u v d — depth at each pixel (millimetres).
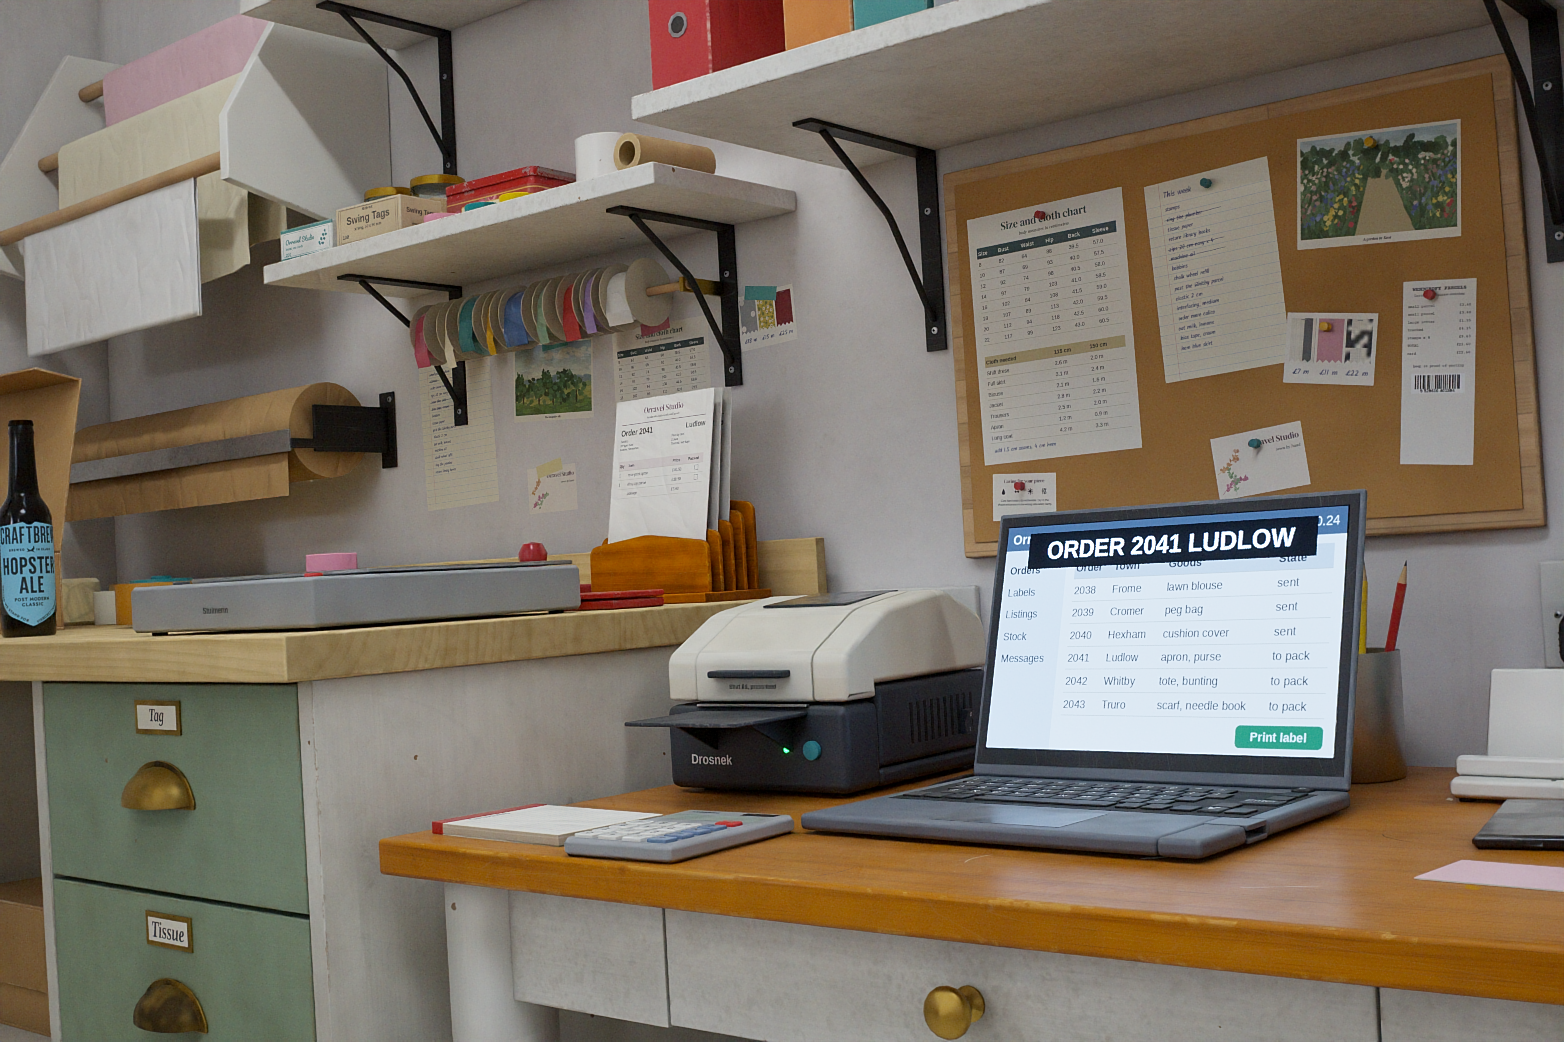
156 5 2656
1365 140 1420
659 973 1195
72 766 1557
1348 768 1188
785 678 1438
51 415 2226
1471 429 1380
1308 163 1464
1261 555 1273
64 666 1503
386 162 2276
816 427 1831
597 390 2040
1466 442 1383
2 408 2303
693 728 1453
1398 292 1418
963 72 1453
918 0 1365
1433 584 1418
